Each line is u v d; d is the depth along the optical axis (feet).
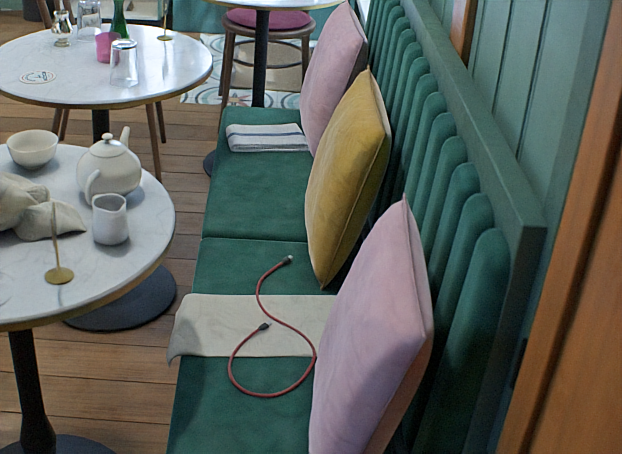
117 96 6.099
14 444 6.130
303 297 5.630
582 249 2.874
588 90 2.882
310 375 4.950
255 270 5.875
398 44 6.024
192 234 9.094
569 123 3.068
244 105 12.336
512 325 3.520
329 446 3.863
